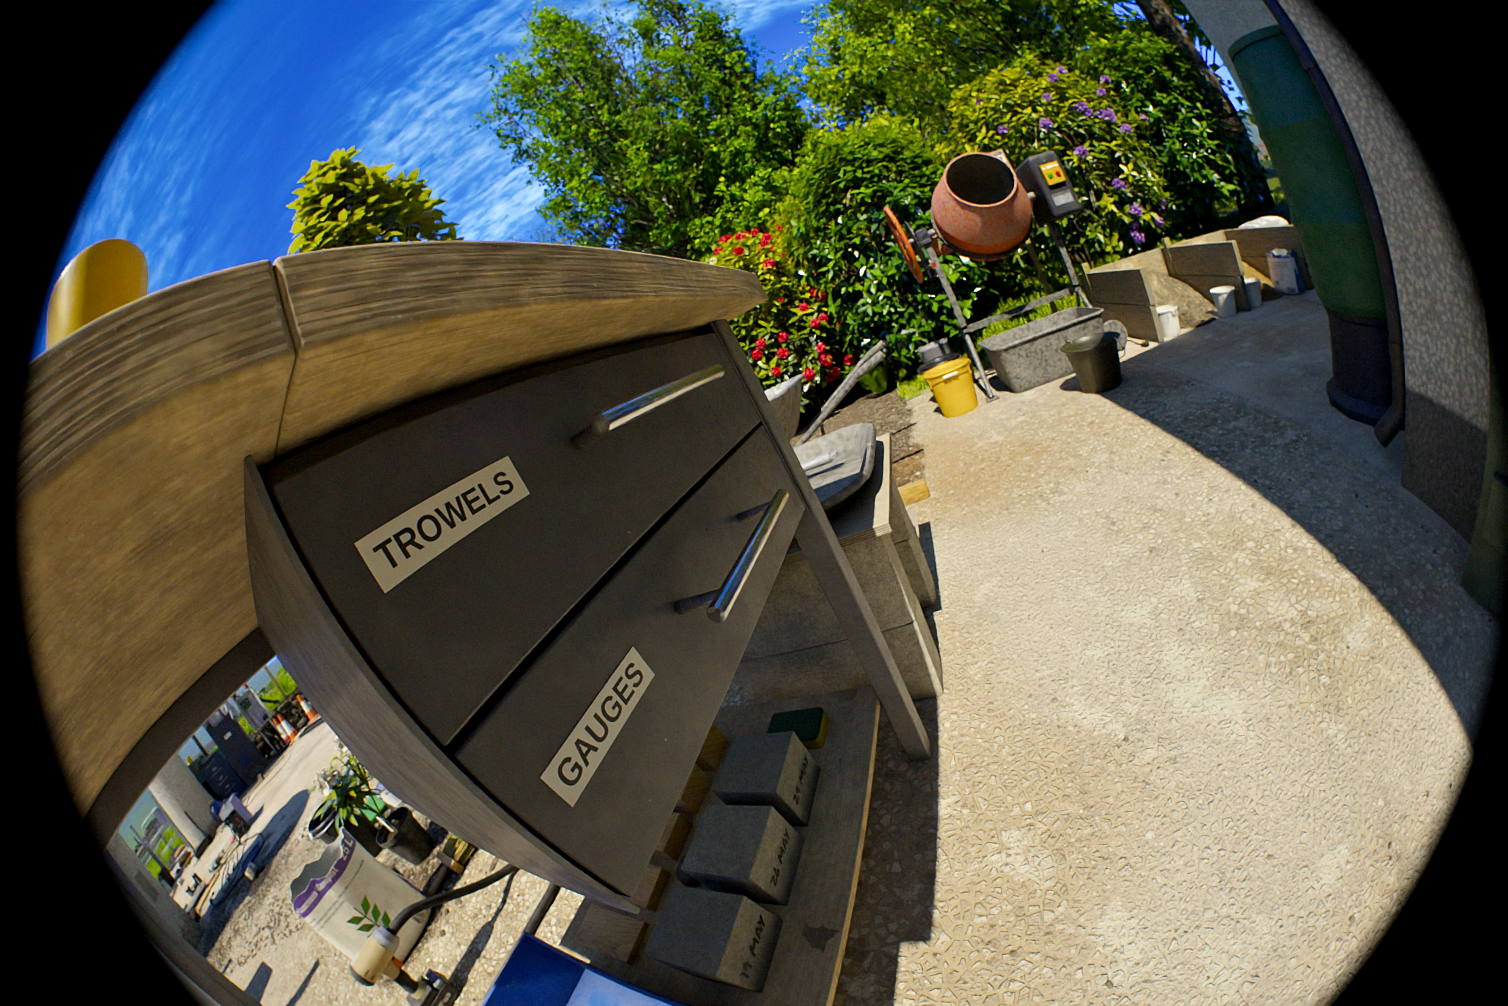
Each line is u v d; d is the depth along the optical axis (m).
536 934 0.607
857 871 0.425
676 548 0.295
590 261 0.212
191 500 0.064
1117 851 0.374
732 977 0.288
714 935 0.321
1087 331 1.924
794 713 0.690
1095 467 1.233
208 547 0.092
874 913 0.489
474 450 0.179
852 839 0.463
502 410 0.199
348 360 0.097
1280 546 0.535
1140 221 2.199
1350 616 0.299
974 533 1.306
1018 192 1.749
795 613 0.832
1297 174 0.333
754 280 0.496
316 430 0.115
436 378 0.165
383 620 0.120
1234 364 1.174
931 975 0.357
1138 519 0.921
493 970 0.510
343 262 0.086
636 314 0.279
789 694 0.941
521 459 0.203
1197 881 0.251
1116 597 0.776
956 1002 0.303
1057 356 2.048
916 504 1.690
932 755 0.719
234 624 0.196
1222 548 0.661
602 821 0.168
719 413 0.419
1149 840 0.354
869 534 0.675
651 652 0.241
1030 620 0.879
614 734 0.196
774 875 0.412
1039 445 1.579
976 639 0.925
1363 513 0.366
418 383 0.155
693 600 0.266
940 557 1.292
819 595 0.799
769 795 0.489
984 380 2.385
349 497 0.120
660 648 0.248
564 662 0.188
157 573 0.059
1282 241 1.196
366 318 0.095
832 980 0.296
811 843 0.482
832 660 0.862
